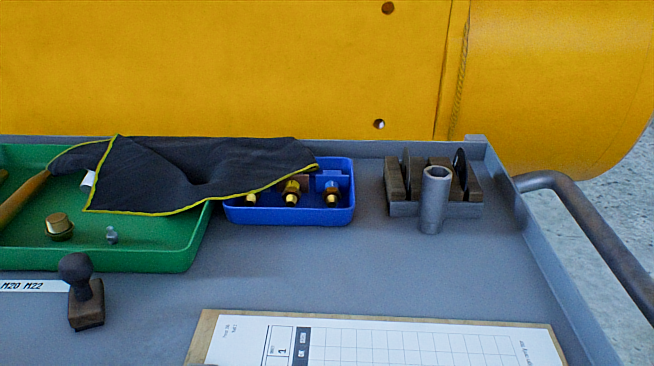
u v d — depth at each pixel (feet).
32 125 3.276
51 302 1.577
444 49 2.983
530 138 3.288
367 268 1.724
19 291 1.618
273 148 2.255
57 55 3.032
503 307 1.576
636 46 2.951
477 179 2.027
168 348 1.427
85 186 2.049
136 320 1.516
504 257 1.783
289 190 1.994
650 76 3.013
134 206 1.989
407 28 2.920
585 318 1.446
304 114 3.211
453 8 2.860
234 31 2.941
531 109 3.131
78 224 1.904
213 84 3.113
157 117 3.235
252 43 2.976
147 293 1.613
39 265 1.671
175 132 3.289
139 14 2.899
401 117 3.214
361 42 2.966
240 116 3.224
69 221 1.831
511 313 1.555
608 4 2.907
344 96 3.144
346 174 2.208
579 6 2.909
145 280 1.664
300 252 1.794
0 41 2.993
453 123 3.171
